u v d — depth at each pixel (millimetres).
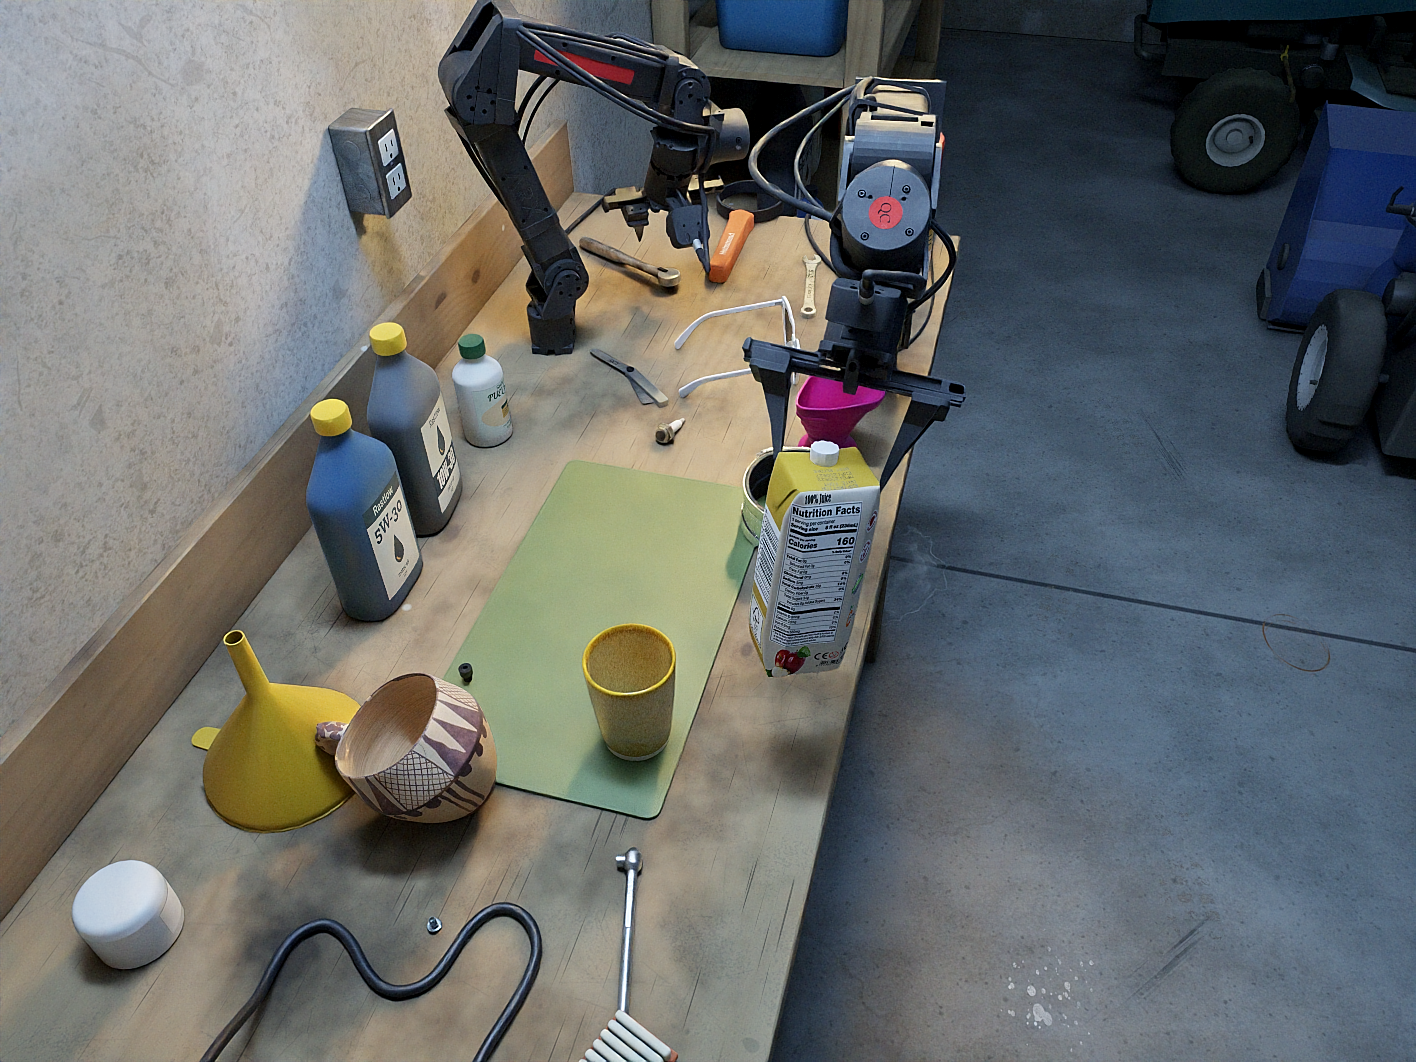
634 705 936
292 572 1198
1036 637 2294
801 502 798
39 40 834
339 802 983
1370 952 1797
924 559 2465
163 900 872
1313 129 3706
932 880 1902
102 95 900
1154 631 2301
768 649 893
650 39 2145
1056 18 4679
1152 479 2646
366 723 950
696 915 904
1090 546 2485
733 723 1043
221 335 1090
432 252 1466
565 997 857
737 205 2626
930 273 1622
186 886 931
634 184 2202
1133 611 2342
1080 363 2995
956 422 2818
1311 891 1876
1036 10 4679
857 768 2070
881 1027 1724
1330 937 1816
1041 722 2138
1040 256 3406
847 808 2008
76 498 947
